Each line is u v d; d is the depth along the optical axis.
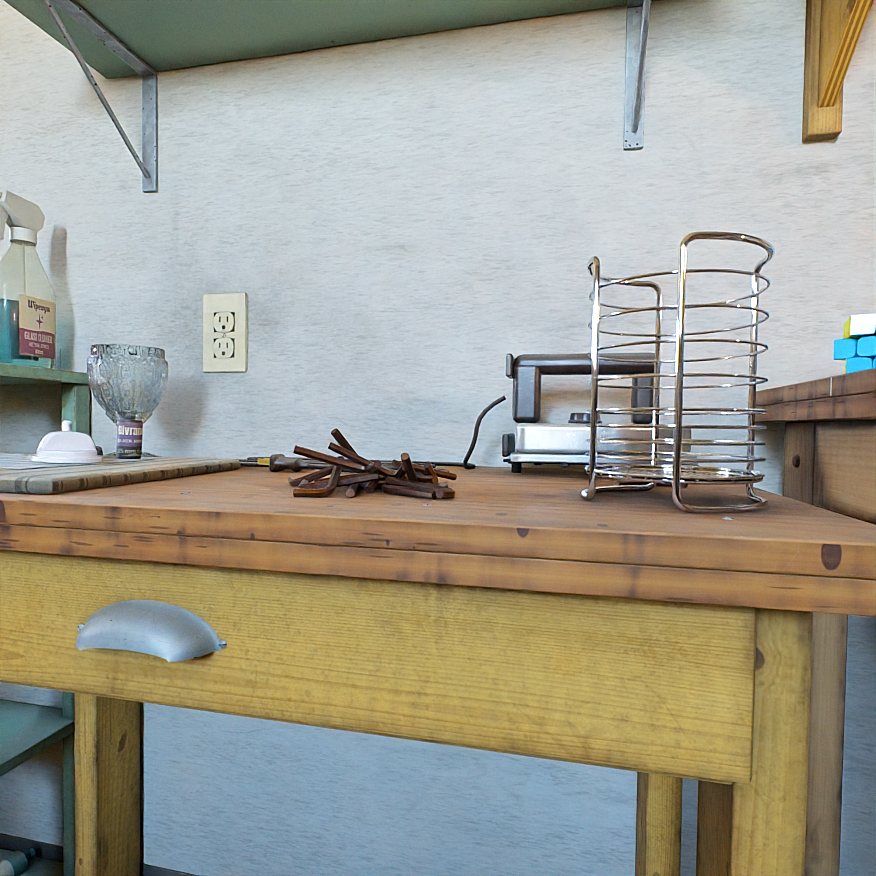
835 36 0.628
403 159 0.803
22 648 0.418
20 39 0.943
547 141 0.759
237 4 0.739
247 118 0.855
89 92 0.915
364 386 0.824
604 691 0.327
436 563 0.325
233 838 0.888
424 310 0.802
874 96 0.675
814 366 0.696
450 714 0.348
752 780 0.327
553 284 0.762
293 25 0.776
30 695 0.969
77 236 0.927
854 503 0.522
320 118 0.829
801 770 0.321
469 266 0.786
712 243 0.718
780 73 0.697
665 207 0.729
